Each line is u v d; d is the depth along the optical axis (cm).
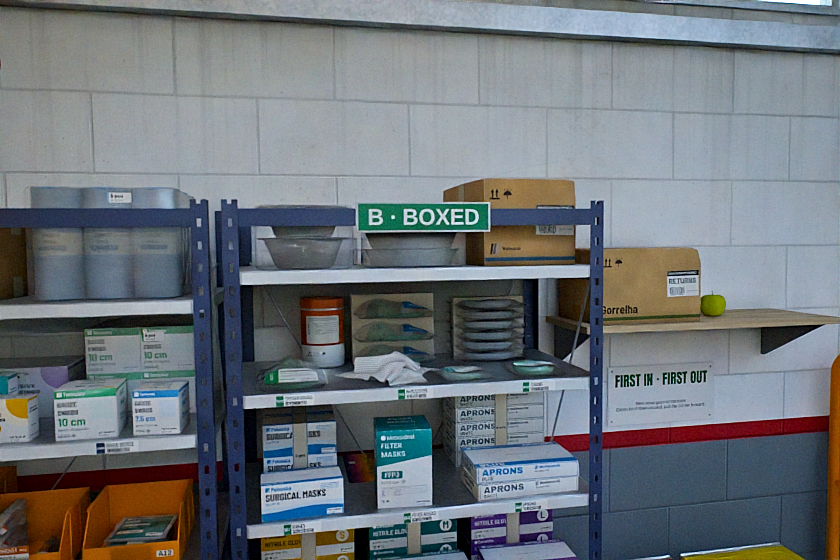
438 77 195.6
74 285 141.6
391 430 152.8
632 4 207.0
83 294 144.1
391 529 169.7
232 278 140.5
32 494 154.8
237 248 140.4
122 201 140.8
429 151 196.4
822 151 224.5
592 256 157.4
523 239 158.8
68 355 179.0
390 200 194.8
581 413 211.6
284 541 164.2
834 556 225.9
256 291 188.4
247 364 181.3
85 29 175.2
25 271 155.0
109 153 178.2
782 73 219.5
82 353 179.7
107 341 154.4
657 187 212.5
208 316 140.0
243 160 185.5
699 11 211.9
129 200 141.1
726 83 215.5
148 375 156.6
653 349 215.6
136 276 144.7
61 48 174.3
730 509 225.2
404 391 149.8
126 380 155.8
